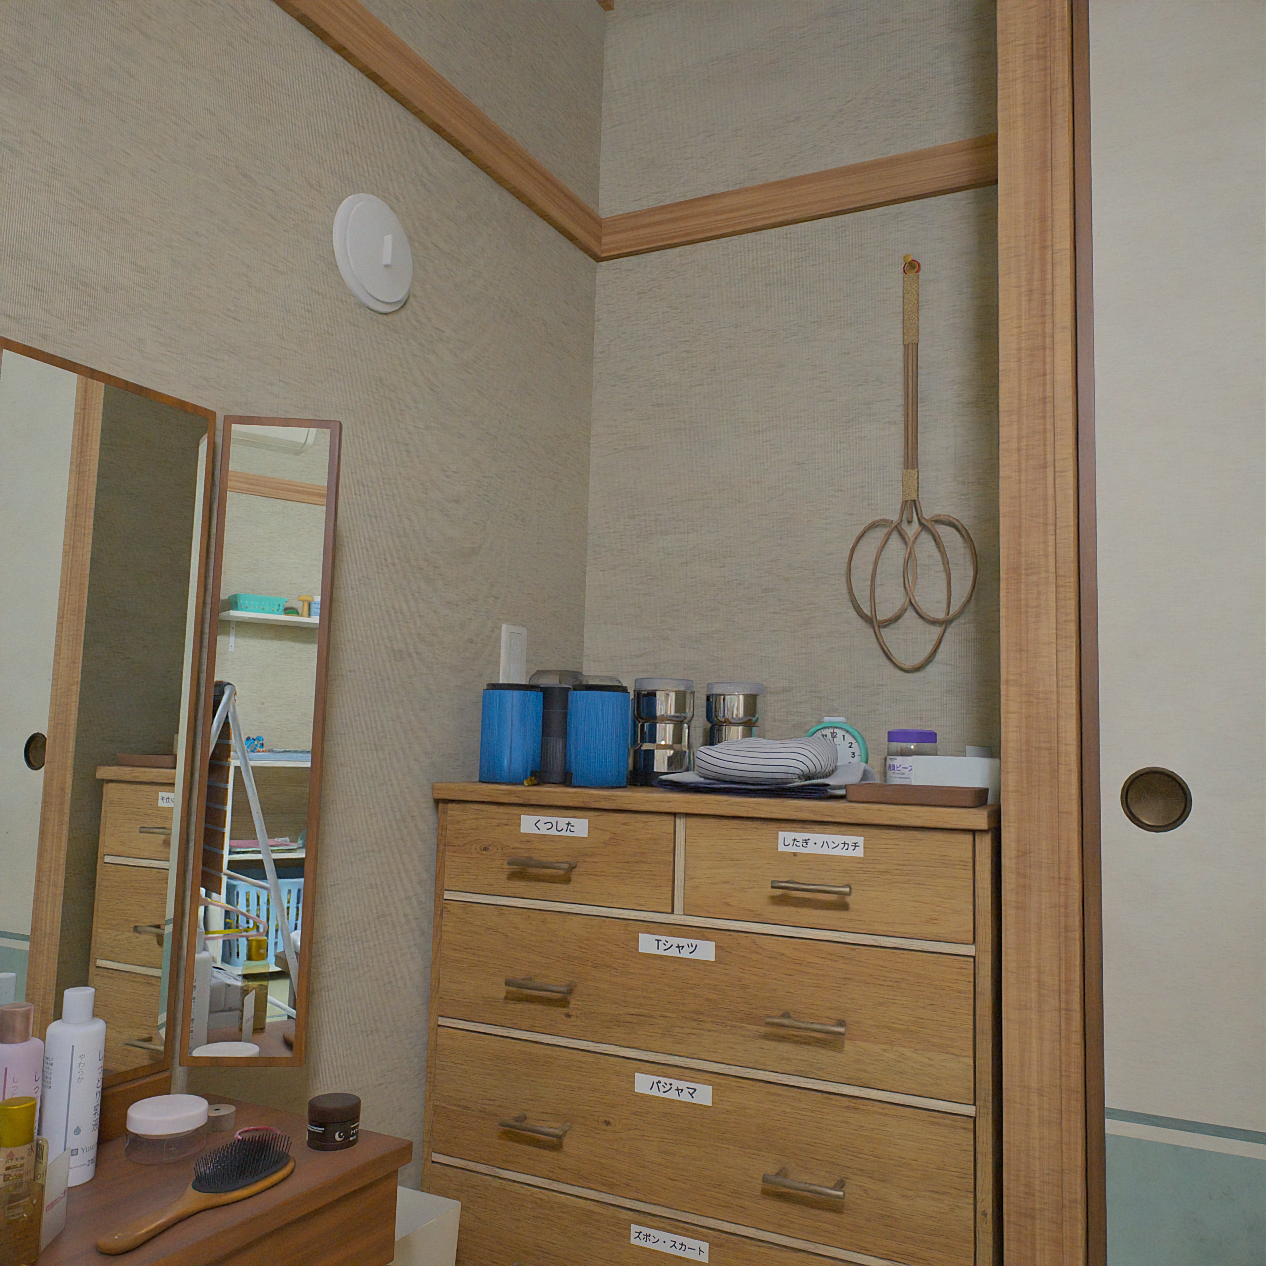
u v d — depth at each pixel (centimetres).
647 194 215.7
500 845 161.4
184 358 130.3
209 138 134.3
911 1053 132.2
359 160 158.1
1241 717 119.7
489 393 185.5
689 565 203.1
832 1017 136.9
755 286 203.1
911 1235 130.1
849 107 198.4
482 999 160.0
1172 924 120.6
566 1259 149.7
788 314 199.5
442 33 176.2
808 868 140.3
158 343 127.1
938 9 192.8
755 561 197.3
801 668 191.3
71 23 118.2
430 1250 138.6
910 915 134.0
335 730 151.2
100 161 120.9
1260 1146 114.8
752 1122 140.1
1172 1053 119.3
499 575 186.9
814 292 197.7
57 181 116.3
